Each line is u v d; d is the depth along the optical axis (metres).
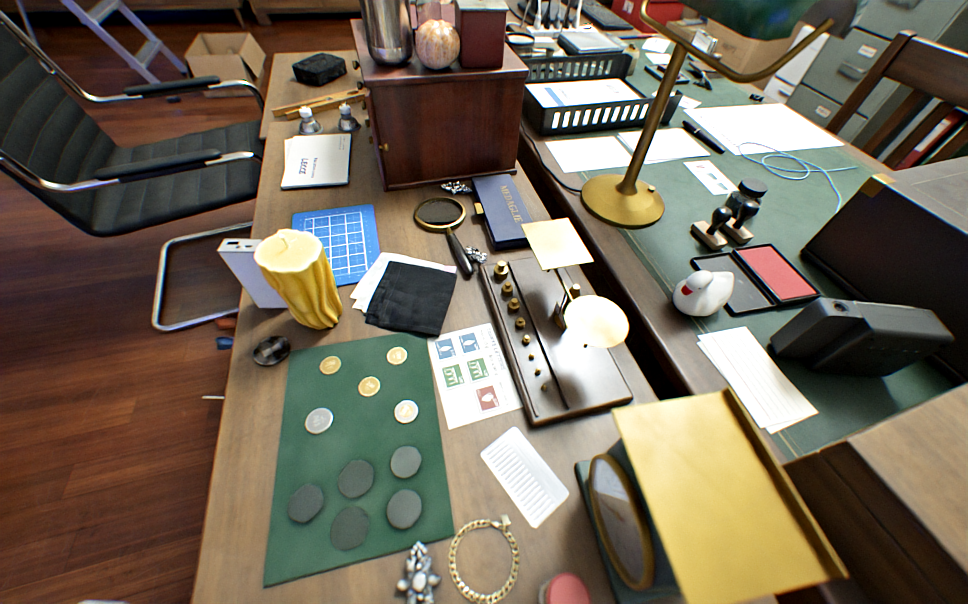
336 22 3.457
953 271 0.446
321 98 0.994
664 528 0.234
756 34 0.382
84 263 1.487
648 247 0.602
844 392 0.455
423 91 0.580
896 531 0.296
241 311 0.506
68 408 1.128
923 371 0.480
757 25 0.377
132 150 1.254
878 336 0.401
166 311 1.366
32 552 0.908
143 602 0.862
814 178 0.761
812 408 0.438
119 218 1.039
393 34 0.533
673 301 0.512
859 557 0.328
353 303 0.524
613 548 0.334
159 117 2.222
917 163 2.008
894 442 0.317
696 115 0.916
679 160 0.777
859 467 0.311
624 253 0.590
